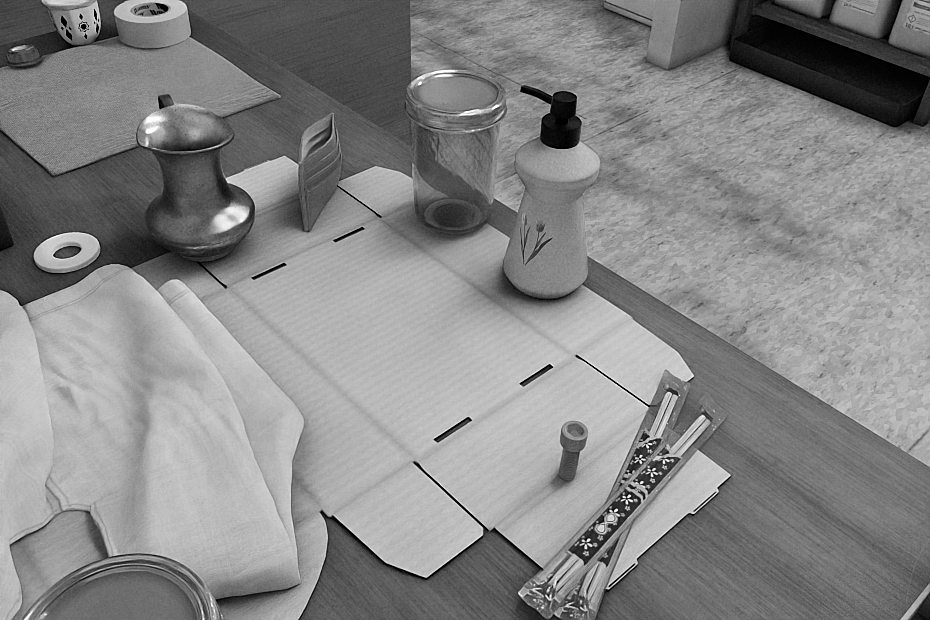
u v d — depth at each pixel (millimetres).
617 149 2653
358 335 716
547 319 737
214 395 615
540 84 2970
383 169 911
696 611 538
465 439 634
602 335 725
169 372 637
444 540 568
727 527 586
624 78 3024
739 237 2320
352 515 581
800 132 2767
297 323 725
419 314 738
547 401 665
